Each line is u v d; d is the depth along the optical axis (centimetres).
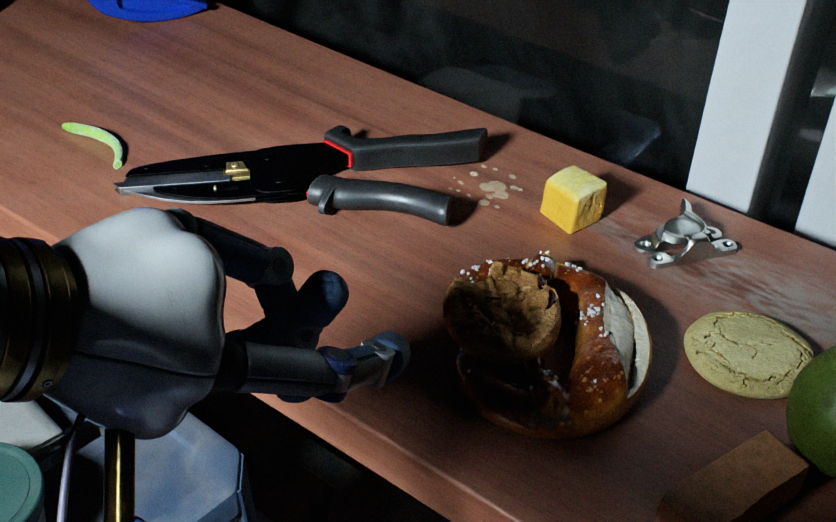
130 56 96.6
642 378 63.6
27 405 102.5
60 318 39.6
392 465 62.0
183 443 103.3
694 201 81.7
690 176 85.6
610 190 82.5
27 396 40.5
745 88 79.6
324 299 48.7
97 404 42.2
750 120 80.4
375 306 70.5
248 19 103.6
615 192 82.3
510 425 61.5
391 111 90.8
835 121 78.8
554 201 78.1
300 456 185.7
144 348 41.3
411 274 73.3
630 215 79.9
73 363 40.9
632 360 64.6
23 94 90.5
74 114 88.3
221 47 98.8
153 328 41.3
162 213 45.0
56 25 100.7
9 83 91.8
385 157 82.7
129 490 43.5
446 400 63.9
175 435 103.9
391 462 61.9
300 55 98.2
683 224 76.7
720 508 55.2
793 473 57.4
